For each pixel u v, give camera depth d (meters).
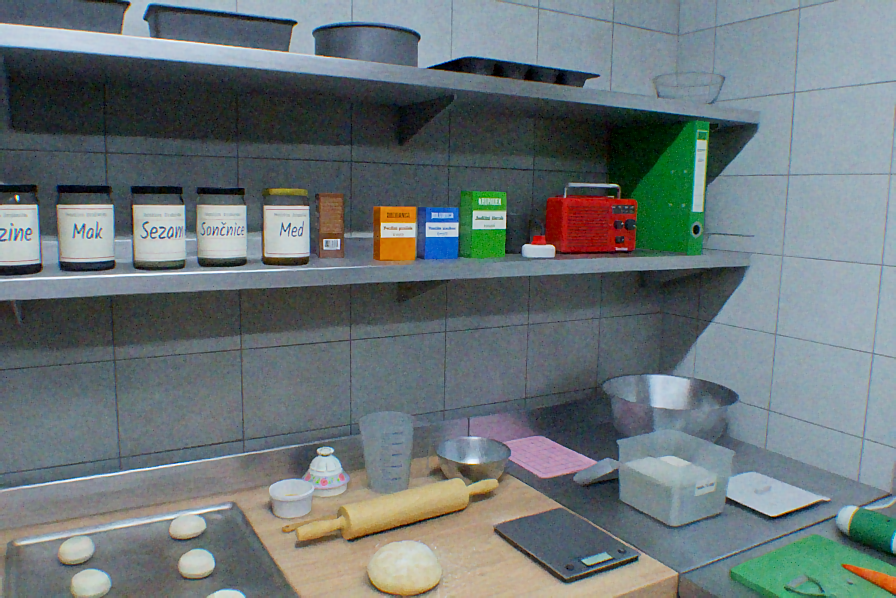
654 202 1.770
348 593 1.121
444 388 1.764
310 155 1.519
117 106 1.321
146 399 1.416
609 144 1.925
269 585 1.130
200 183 1.415
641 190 1.806
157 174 1.372
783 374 1.770
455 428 1.762
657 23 1.956
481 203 1.483
